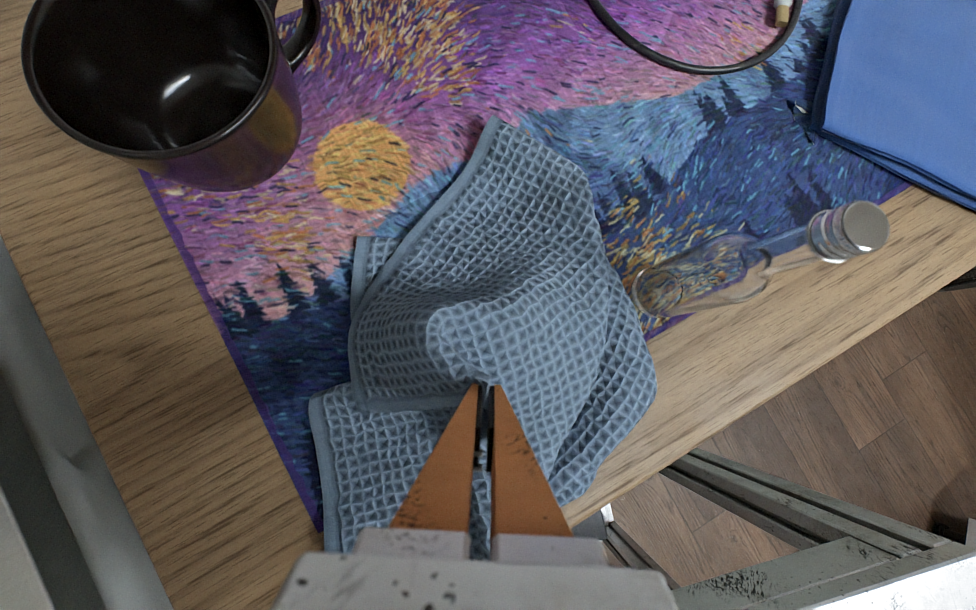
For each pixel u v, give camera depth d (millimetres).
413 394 209
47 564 246
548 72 291
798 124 305
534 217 263
